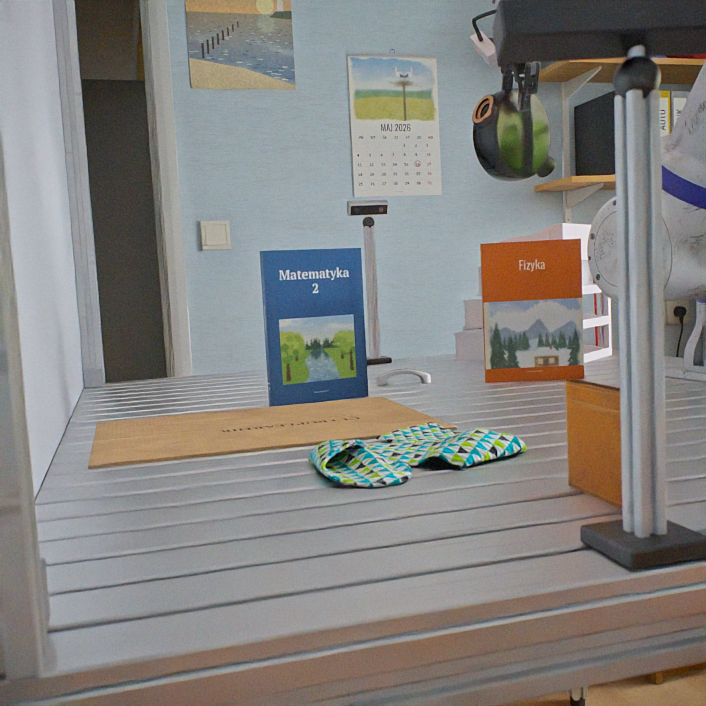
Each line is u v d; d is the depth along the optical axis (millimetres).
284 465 826
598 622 474
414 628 447
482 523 599
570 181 2359
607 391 624
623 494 528
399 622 444
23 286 778
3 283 373
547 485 696
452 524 600
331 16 2366
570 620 469
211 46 2279
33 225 911
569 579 481
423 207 2488
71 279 1502
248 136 2328
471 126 2509
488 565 512
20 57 913
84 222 1624
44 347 927
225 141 2312
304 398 1239
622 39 485
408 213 2477
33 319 839
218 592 490
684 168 1057
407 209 2475
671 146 1084
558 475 733
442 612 451
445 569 514
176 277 2292
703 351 1265
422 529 592
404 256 2484
